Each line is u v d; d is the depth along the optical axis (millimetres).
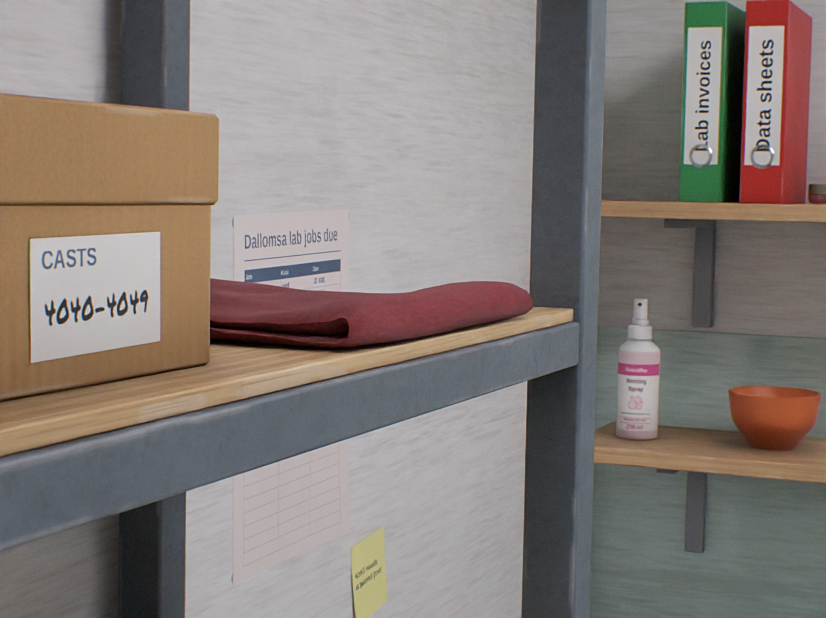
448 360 742
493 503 1817
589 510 968
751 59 1817
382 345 696
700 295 2053
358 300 683
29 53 980
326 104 1368
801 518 2032
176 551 1081
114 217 543
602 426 2074
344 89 1399
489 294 800
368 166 1454
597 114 943
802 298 2020
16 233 495
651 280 2097
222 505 1232
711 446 1927
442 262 1635
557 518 949
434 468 1642
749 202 1828
